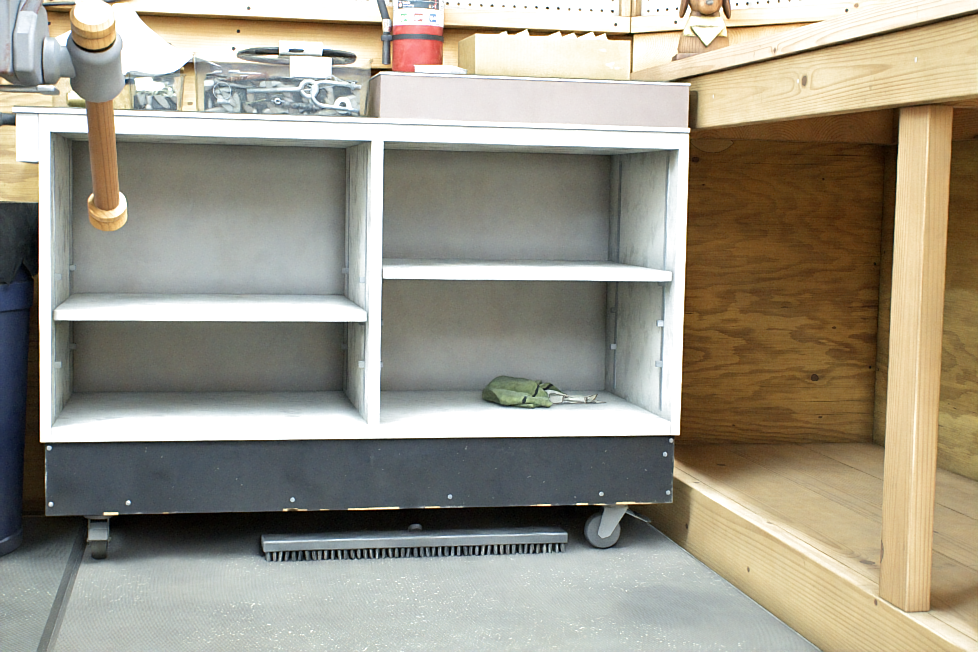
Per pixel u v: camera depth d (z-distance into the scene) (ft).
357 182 9.982
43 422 8.934
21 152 8.787
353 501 9.369
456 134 9.266
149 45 9.500
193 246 10.597
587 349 11.229
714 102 9.310
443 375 11.031
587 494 9.665
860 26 7.175
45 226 8.837
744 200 11.605
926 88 6.604
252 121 9.018
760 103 8.550
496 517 10.839
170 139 9.739
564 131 9.398
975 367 10.413
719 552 9.405
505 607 8.470
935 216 6.819
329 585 8.865
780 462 10.975
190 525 10.374
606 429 9.624
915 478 6.915
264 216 10.675
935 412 6.905
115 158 4.292
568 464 9.622
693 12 10.115
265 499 9.260
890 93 6.947
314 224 10.749
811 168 11.689
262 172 10.645
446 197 10.919
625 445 9.686
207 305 9.534
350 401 10.346
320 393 10.726
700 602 8.662
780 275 11.717
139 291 10.551
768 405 11.793
